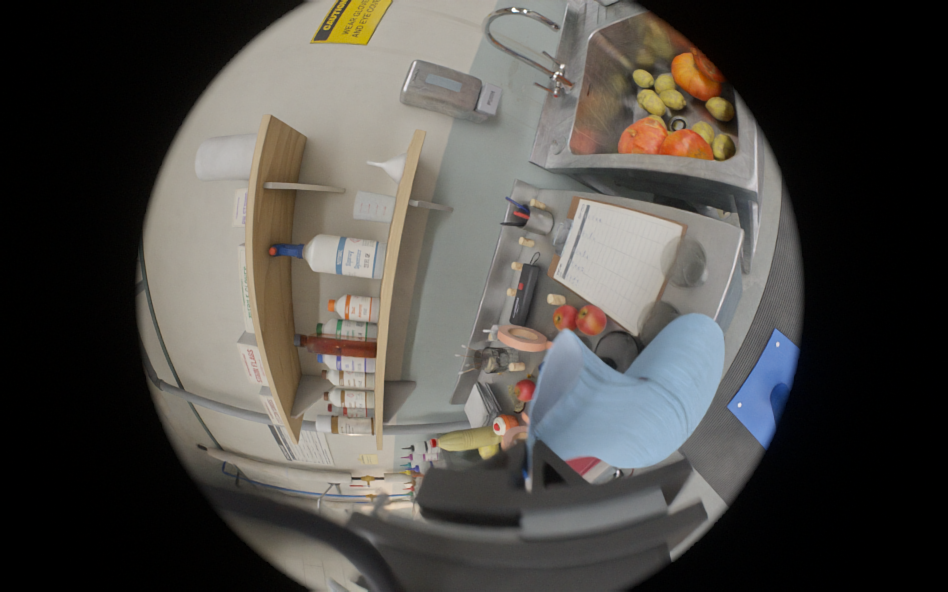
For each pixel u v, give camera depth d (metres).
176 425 0.402
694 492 0.477
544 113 0.567
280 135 0.283
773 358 0.338
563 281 0.553
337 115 0.419
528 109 0.565
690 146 0.296
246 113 0.295
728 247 0.199
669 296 0.303
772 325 0.372
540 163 0.638
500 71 0.485
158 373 0.505
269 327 0.411
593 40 0.389
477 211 0.663
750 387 0.422
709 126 0.278
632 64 0.423
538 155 0.625
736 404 0.467
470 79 0.409
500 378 0.777
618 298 0.402
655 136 0.390
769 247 0.391
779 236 0.327
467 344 0.846
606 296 0.430
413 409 0.914
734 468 0.341
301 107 0.367
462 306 0.780
